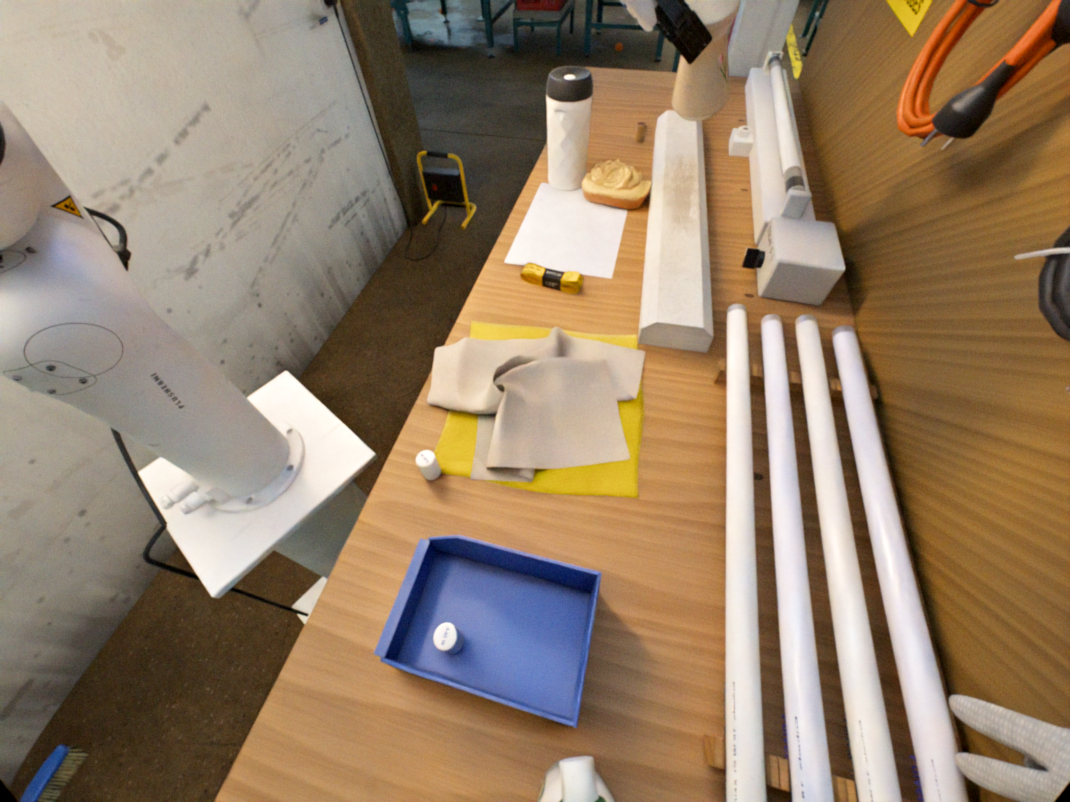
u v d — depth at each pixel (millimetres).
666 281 609
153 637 1184
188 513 491
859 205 667
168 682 1122
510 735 355
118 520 1148
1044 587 304
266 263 1452
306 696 374
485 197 2437
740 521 413
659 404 543
